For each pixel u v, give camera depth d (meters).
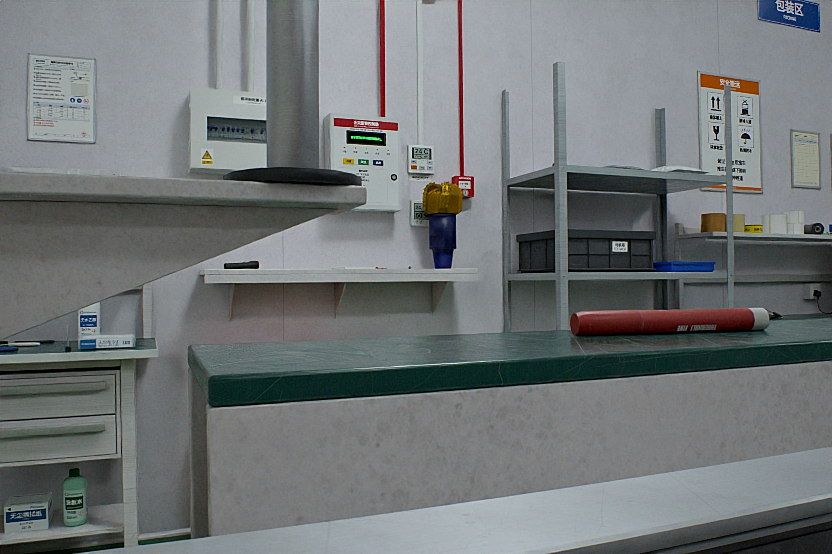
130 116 2.515
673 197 3.446
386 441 0.278
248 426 0.258
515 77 3.114
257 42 2.688
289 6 0.434
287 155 0.434
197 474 0.373
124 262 0.408
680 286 3.392
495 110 3.075
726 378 0.345
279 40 0.435
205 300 2.611
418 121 2.924
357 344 0.377
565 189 2.655
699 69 3.518
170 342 2.563
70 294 0.397
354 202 0.430
